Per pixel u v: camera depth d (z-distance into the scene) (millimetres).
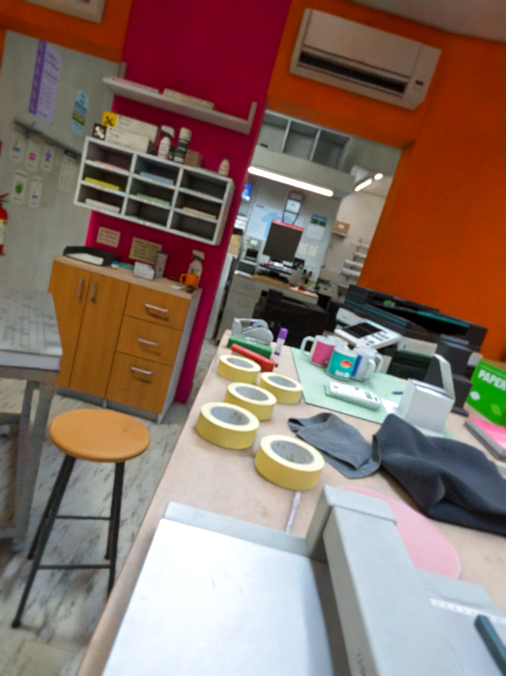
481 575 628
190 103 2622
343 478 797
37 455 1492
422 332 2209
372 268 3039
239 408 877
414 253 2956
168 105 2720
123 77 2815
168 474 651
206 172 2624
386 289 3037
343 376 1463
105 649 371
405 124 2830
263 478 717
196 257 2982
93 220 3032
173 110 2809
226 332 1702
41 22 2771
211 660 332
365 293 2522
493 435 1238
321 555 477
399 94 2645
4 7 2760
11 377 1372
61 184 4638
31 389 2241
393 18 2700
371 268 3055
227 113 2852
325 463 836
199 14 2731
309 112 2925
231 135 2880
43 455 2187
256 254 5384
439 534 696
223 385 1100
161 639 337
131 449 1308
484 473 974
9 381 2851
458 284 2917
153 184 2794
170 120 2873
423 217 2908
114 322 2701
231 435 776
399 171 3049
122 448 1299
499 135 2728
